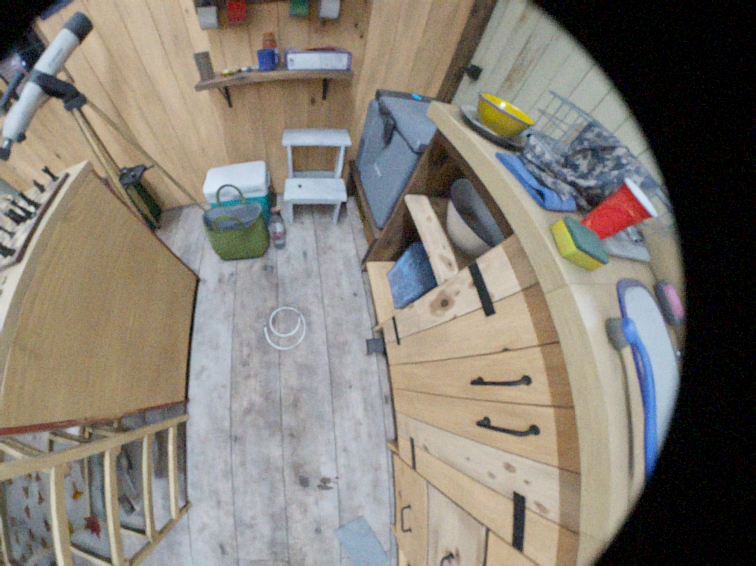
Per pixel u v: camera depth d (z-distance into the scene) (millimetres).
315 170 1212
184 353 966
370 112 757
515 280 264
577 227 158
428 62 581
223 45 544
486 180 269
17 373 250
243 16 414
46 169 315
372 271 1050
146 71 572
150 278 736
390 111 598
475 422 349
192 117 842
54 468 278
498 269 297
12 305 251
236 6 378
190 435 906
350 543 702
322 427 908
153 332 742
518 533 181
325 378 987
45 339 323
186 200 1410
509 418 267
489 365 326
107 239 516
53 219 334
